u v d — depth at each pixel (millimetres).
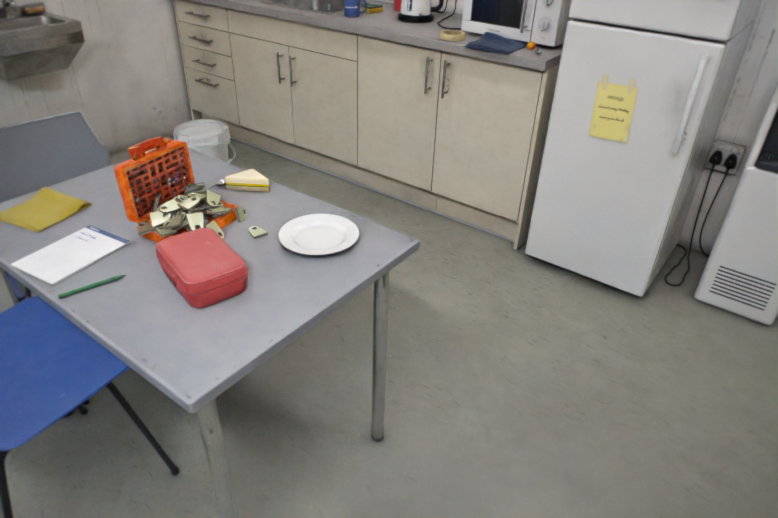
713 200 2645
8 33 2622
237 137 3869
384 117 2944
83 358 1449
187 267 1188
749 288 2327
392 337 2238
